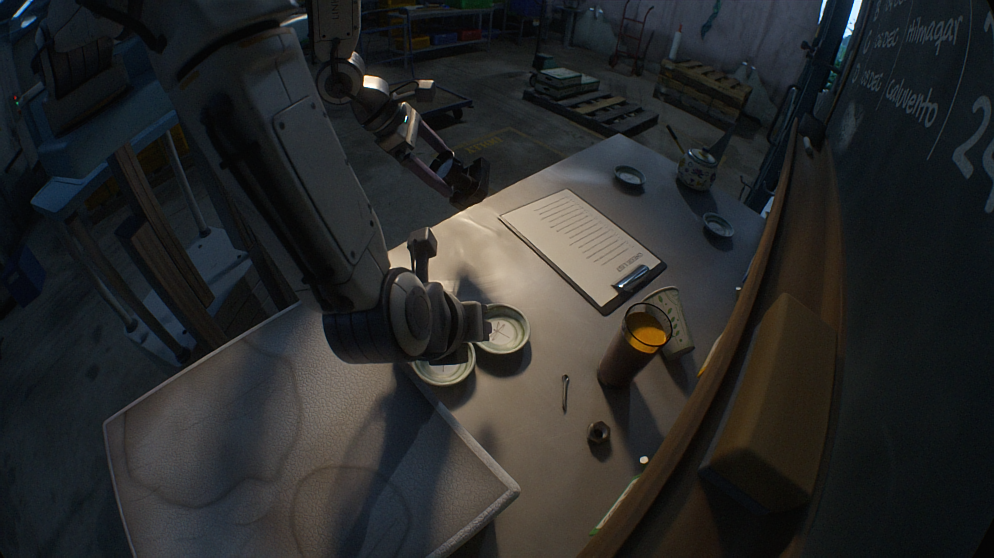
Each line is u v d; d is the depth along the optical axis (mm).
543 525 379
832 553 65
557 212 808
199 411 261
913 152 140
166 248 553
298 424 273
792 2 2983
